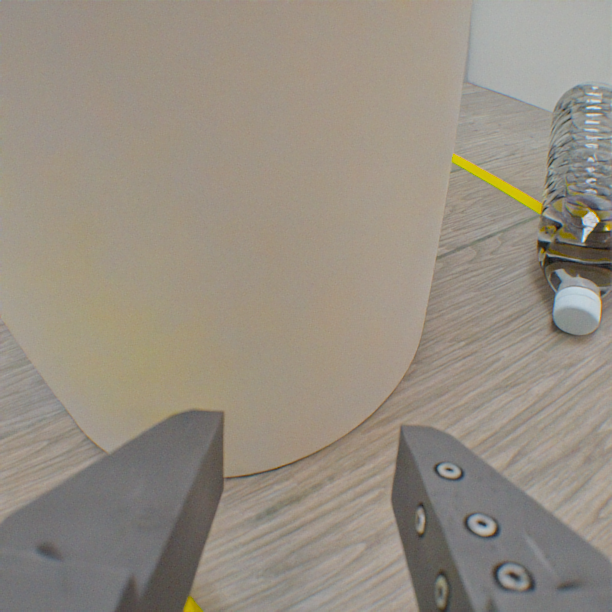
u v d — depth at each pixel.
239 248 0.121
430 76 0.127
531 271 0.296
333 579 0.161
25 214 0.106
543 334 0.249
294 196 0.118
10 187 0.101
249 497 0.192
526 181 0.404
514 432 0.202
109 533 0.072
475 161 0.445
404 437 0.121
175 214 0.110
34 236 0.111
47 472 0.206
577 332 0.241
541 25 0.534
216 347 0.142
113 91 0.087
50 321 0.136
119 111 0.090
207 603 0.157
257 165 0.108
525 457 0.191
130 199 0.105
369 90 0.112
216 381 0.153
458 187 0.400
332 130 0.112
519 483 0.182
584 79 0.505
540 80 0.571
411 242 0.166
